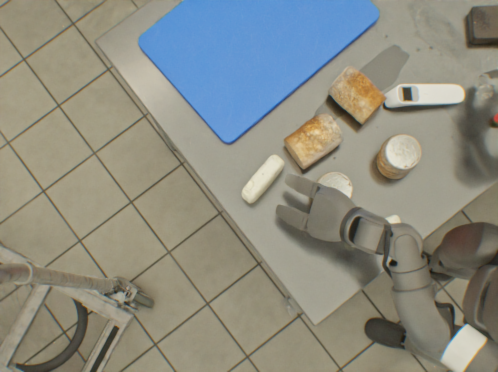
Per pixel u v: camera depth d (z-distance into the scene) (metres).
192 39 1.402
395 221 1.280
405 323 1.120
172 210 2.270
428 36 1.407
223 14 1.410
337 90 1.331
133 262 2.244
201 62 1.394
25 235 2.267
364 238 1.100
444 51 1.401
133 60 1.414
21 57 2.371
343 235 1.133
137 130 2.318
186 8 1.414
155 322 2.210
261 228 1.350
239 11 1.410
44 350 2.204
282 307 2.209
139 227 2.263
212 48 1.398
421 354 1.601
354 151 1.371
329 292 1.326
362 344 2.183
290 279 1.332
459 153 1.365
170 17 1.412
